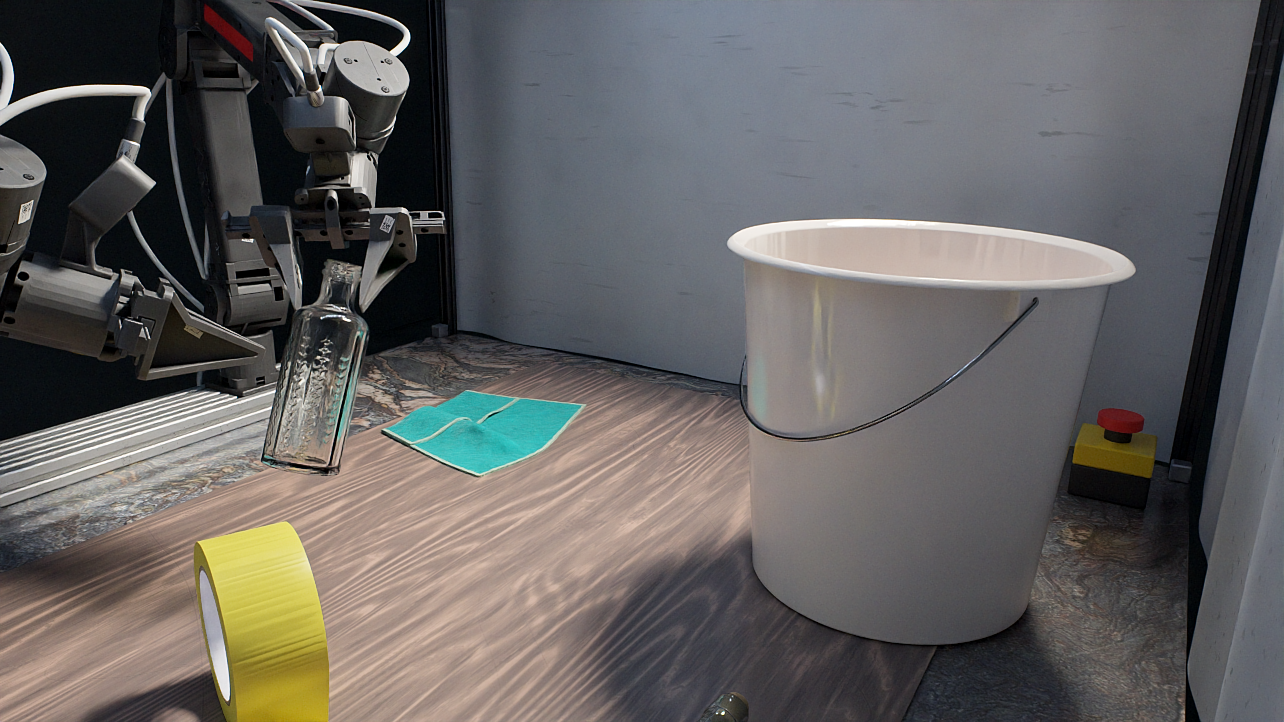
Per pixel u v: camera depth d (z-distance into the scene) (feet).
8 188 1.687
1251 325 2.515
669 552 2.484
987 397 1.859
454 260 4.601
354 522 2.619
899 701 1.889
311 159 2.482
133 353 2.052
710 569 2.399
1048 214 3.178
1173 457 3.082
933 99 3.285
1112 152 3.039
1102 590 2.351
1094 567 2.467
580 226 4.223
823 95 3.511
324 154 2.367
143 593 2.232
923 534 1.975
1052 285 1.755
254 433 3.297
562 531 2.591
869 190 3.480
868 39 3.367
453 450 3.137
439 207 4.505
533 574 2.357
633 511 2.724
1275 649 1.282
